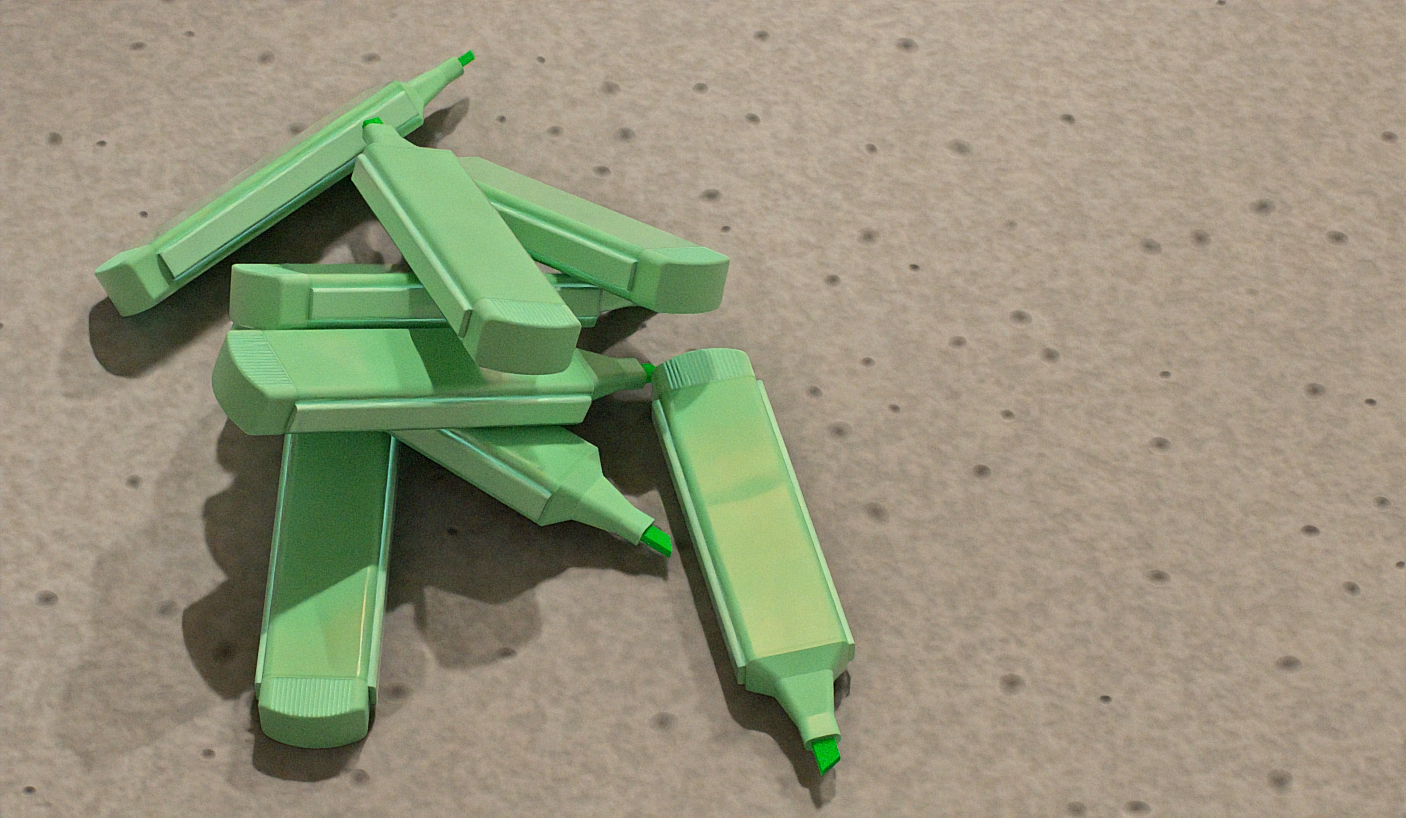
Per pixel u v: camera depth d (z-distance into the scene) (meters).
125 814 0.743
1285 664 0.761
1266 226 0.838
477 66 0.875
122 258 0.814
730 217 0.843
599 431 0.804
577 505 0.776
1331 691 0.756
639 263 0.779
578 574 0.779
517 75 0.873
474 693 0.760
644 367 0.805
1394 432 0.799
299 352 0.753
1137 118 0.860
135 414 0.809
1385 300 0.823
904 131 0.859
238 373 0.742
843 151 0.855
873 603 0.773
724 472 0.779
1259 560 0.778
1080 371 0.812
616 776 0.746
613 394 0.810
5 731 0.756
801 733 0.743
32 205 0.849
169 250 0.810
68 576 0.781
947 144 0.856
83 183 0.853
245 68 0.876
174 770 0.749
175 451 0.802
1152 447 0.798
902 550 0.781
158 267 0.810
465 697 0.760
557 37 0.881
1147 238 0.836
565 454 0.780
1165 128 0.858
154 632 0.772
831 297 0.827
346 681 0.748
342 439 0.788
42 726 0.757
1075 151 0.854
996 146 0.855
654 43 0.879
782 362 0.815
